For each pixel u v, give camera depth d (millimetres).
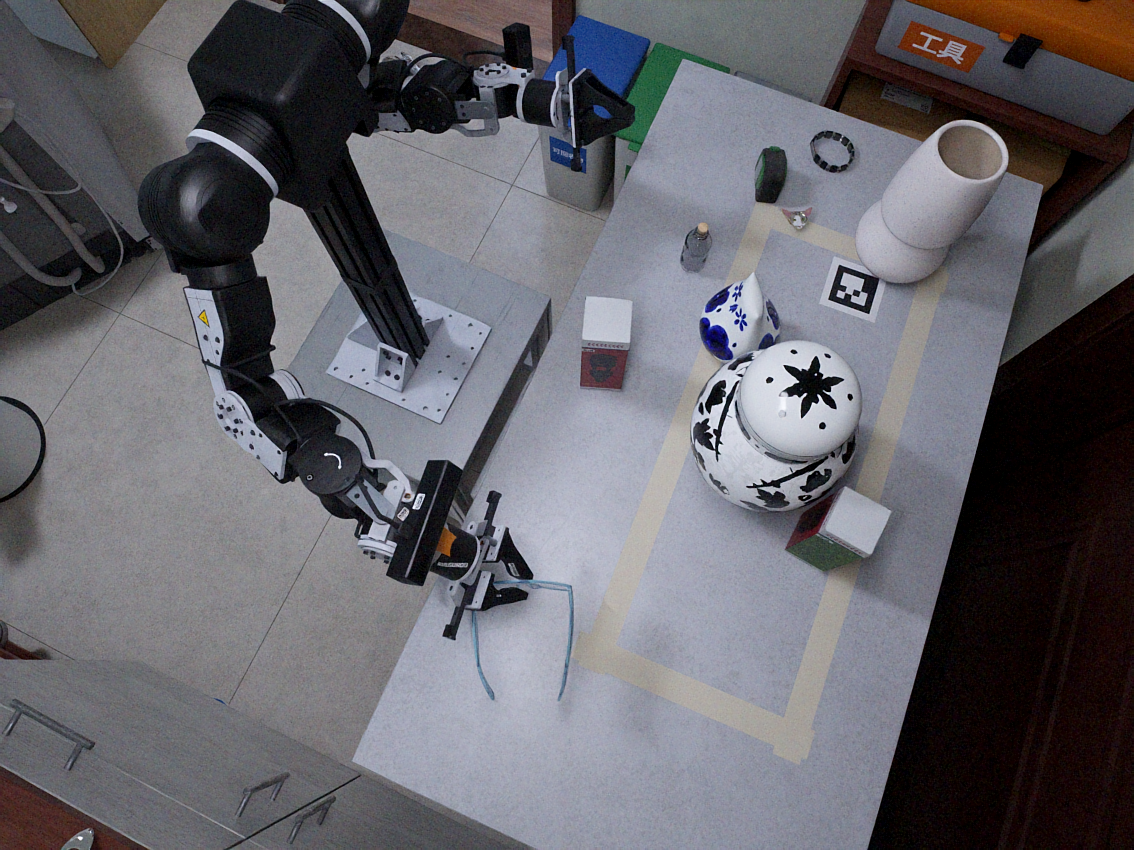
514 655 969
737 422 839
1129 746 957
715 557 1010
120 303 2007
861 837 907
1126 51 1098
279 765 1327
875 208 1084
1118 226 1207
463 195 2120
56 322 1988
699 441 898
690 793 921
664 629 981
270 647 1741
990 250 1160
